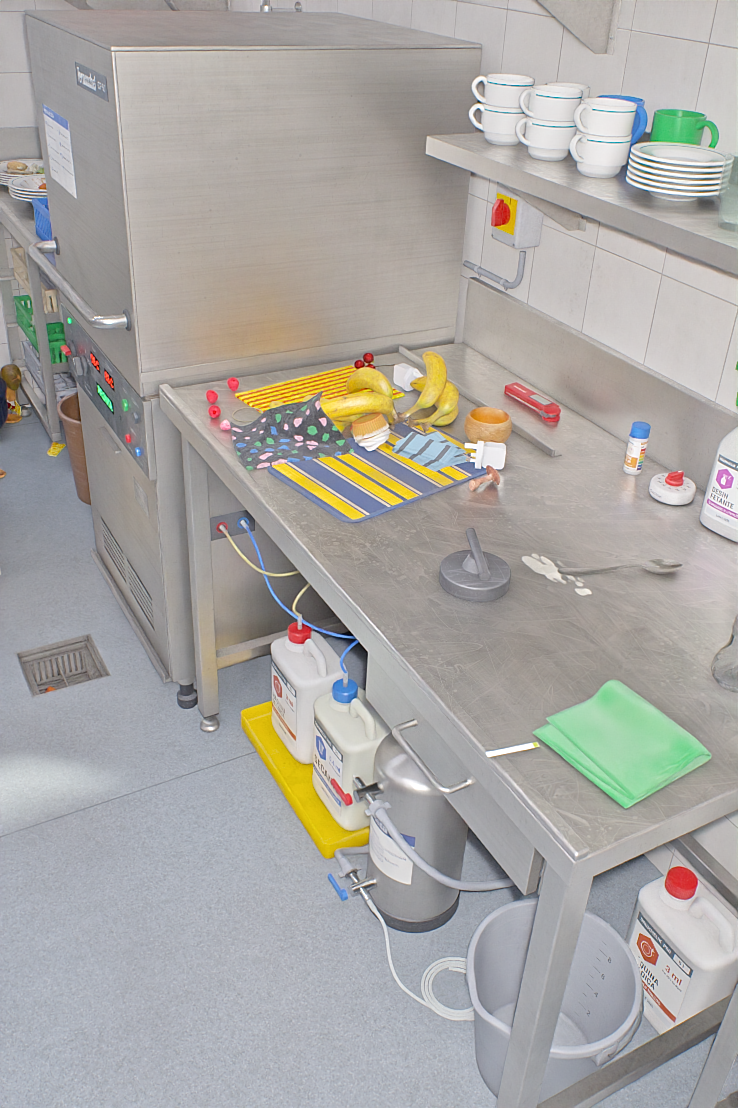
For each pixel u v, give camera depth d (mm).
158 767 2328
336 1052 1768
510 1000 1846
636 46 1683
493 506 1668
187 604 2304
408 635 1358
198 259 1915
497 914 1724
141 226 1832
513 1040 1331
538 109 1609
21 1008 1809
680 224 1337
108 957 1904
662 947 1746
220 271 1949
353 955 1934
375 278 2126
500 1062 1632
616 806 1113
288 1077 1726
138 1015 1808
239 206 1903
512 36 1950
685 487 1705
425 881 1905
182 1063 1738
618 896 2082
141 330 1930
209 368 2037
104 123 1792
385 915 1981
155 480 2114
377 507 1639
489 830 1256
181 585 2269
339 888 1954
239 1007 1831
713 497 1607
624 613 1426
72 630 2746
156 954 1915
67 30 1864
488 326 2201
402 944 1960
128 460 2270
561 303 2003
